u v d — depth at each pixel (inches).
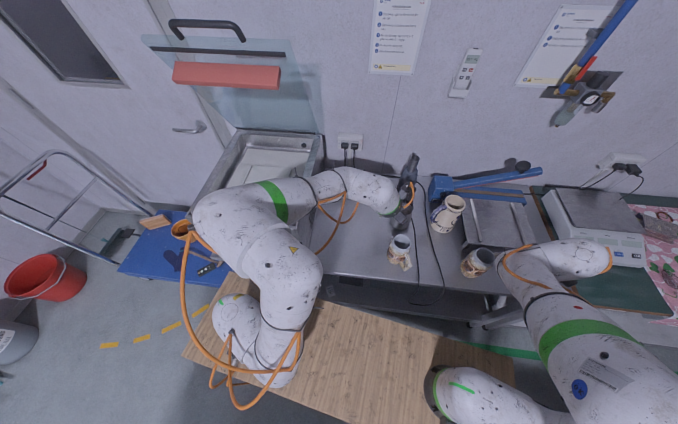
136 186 68.76
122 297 67.47
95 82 42.19
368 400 29.70
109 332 62.35
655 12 25.70
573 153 41.20
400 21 29.12
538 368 56.57
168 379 56.37
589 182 45.56
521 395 22.72
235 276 39.06
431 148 44.27
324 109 40.54
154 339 61.26
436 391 27.06
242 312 26.58
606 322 13.78
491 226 39.46
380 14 28.82
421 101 37.17
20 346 58.05
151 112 45.82
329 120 42.20
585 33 27.76
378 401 29.63
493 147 42.32
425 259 39.23
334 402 29.64
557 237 41.20
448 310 56.12
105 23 33.78
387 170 50.42
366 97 37.81
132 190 70.91
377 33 30.45
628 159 39.03
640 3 25.29
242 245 14.97
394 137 43.34
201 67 25.09
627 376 10.50
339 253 40.07
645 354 11.54
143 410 53.17
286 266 14.31
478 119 38.38
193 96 41.69
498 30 28.72
